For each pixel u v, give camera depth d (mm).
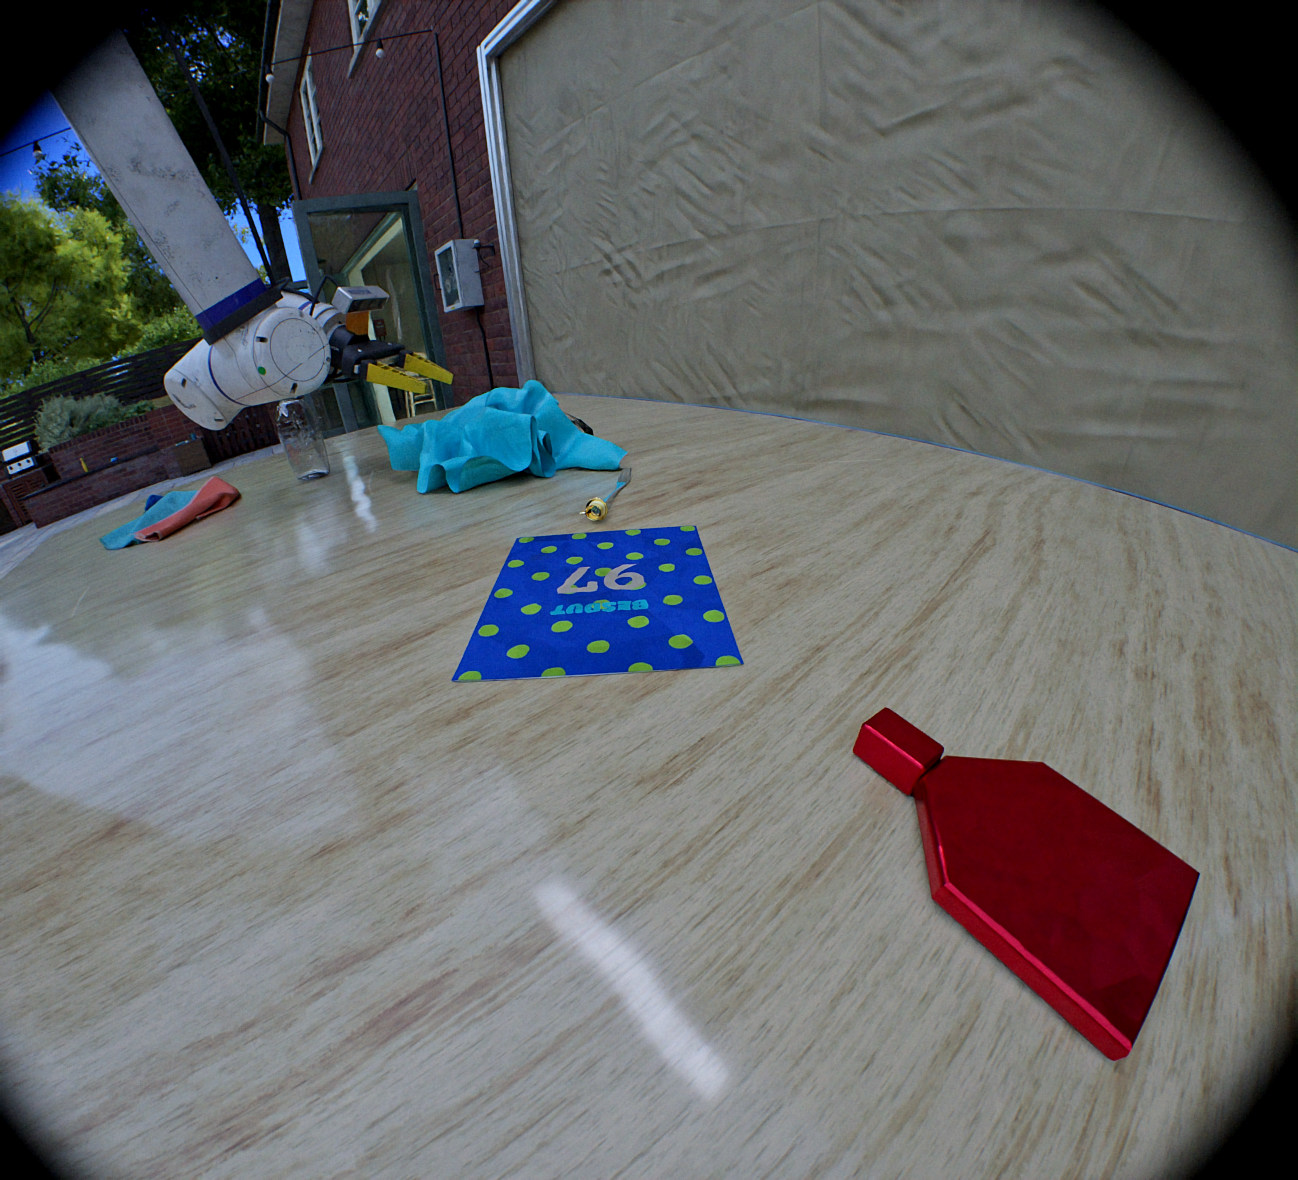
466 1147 90
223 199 7704
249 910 142
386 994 122
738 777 186
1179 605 256
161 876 150
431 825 175
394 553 402
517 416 507
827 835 160
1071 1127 75
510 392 575
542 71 799
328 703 238
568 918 143
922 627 259
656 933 137
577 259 1009
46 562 565
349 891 151
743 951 130
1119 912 107
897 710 207
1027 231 413
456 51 1721
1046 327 448
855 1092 95
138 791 187
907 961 120
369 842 168
